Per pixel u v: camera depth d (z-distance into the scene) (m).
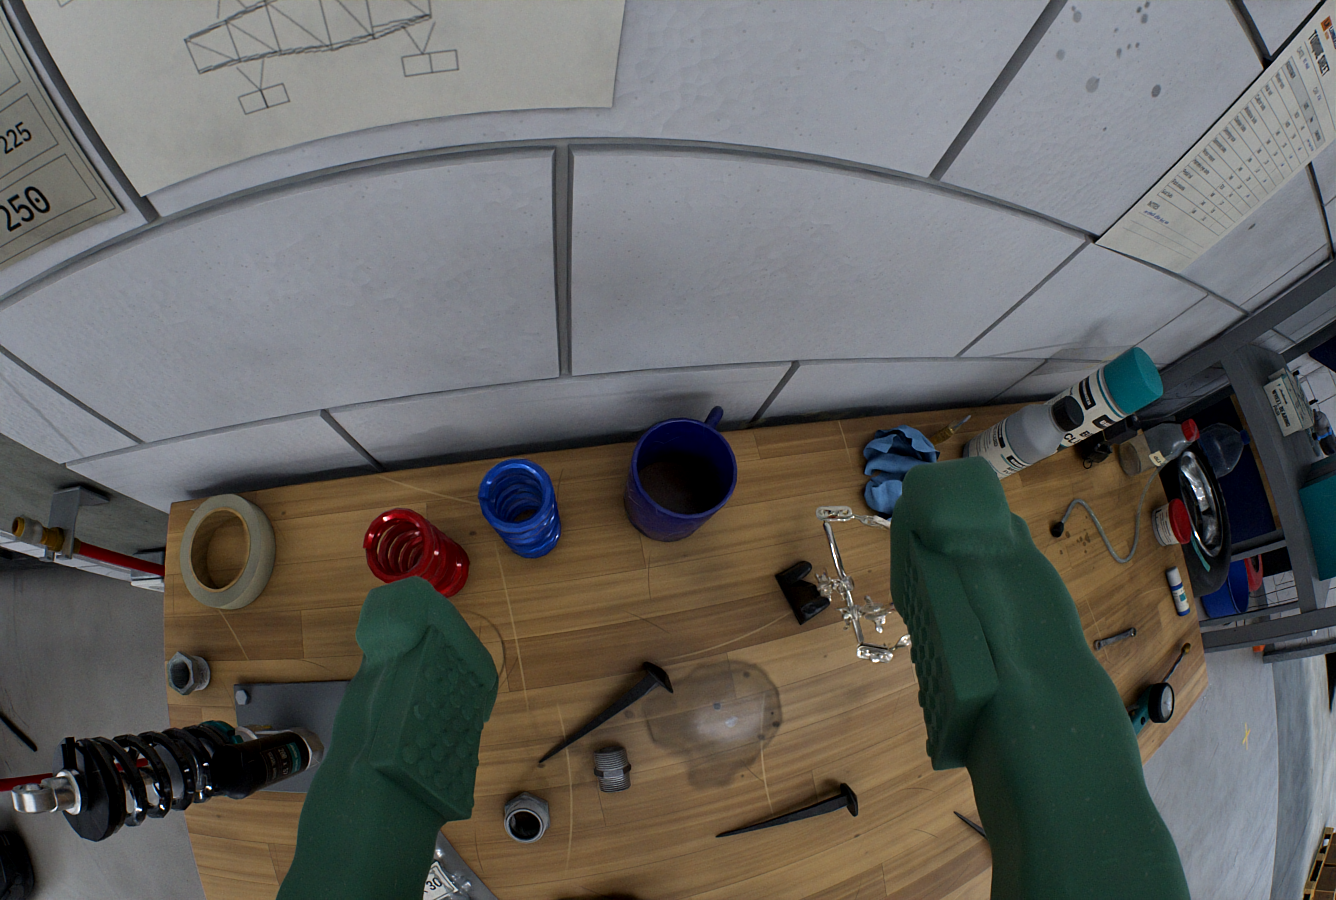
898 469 0.484
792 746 0.380
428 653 0.074
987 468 0.063
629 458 0.449
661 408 0.438
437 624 0.080
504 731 0.343
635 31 0.128
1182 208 0.222
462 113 0.142
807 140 0.187
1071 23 0.112
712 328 0.329
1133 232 0.256
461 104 0.138
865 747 0.390
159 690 0.841
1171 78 0.122
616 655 0.384
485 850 0.301
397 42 0.106
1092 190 0.217
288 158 0.130
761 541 0.445
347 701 0.067
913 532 0.067
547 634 0.379
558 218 0.216
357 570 0.362
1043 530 0.523
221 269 0.161
